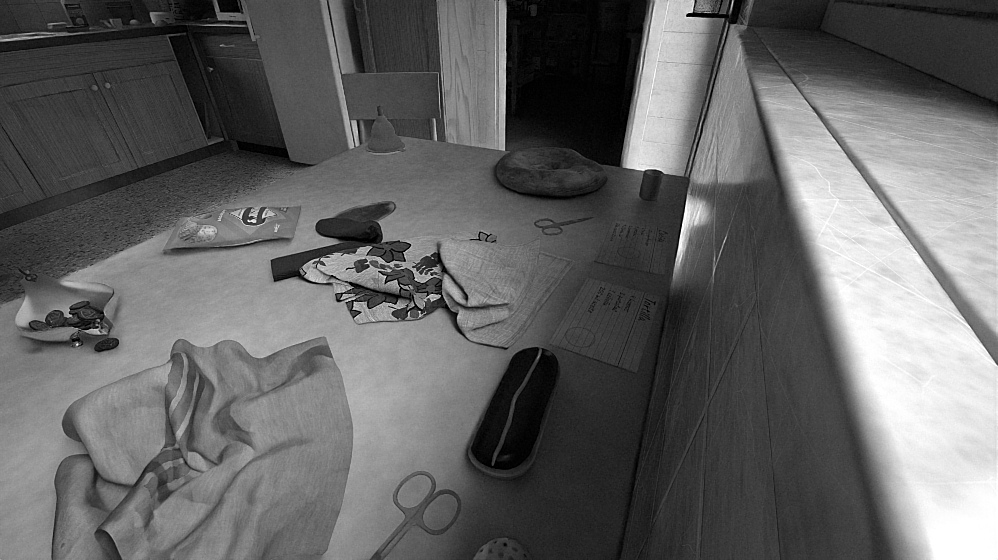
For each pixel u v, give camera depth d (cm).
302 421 38.2
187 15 320.1
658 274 59.9
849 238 9.3
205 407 38.9
